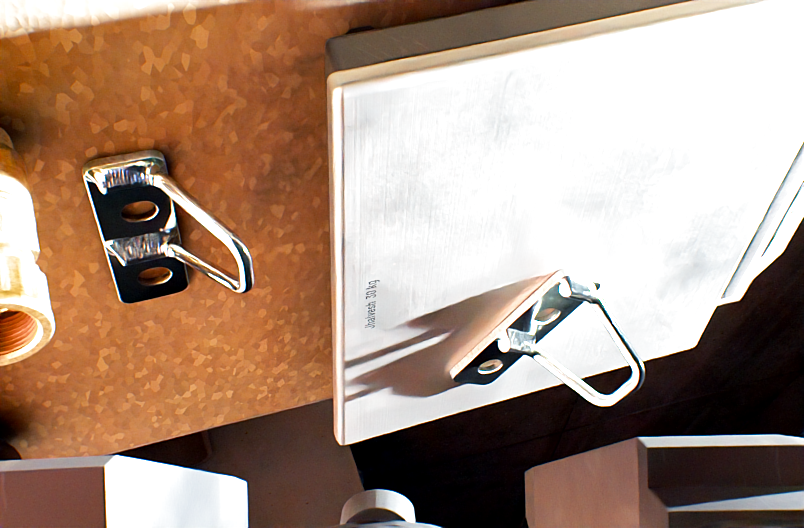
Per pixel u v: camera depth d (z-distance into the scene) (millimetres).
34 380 470
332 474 1851
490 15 366
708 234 483
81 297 435
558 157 396
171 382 510
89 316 447
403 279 427
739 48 381
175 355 492
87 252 415
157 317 464
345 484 1841
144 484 163
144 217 405
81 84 348
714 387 3085
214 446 1863
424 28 359
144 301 452
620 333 475
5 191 325
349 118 340
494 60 343
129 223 403
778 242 552
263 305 484
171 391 516
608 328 476
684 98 393
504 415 2751
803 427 2632
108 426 522
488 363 512
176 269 435
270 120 390
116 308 449
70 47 335
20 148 362
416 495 2981
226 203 419
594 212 435
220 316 479
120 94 357
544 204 418
